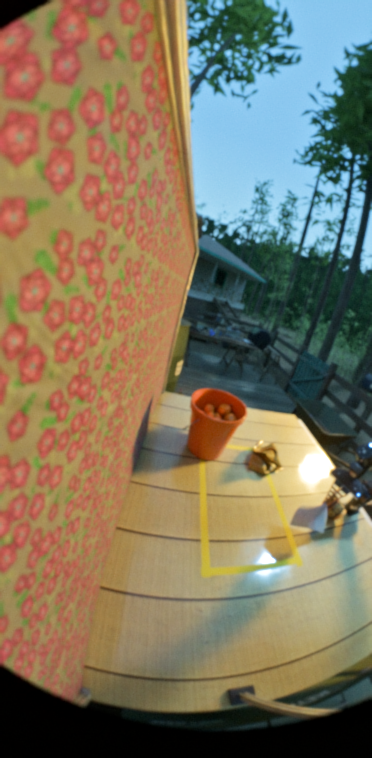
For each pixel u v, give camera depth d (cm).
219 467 77.6
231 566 37.0
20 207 5.5
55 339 12.1
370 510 96.9
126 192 14.9
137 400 50.1
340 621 16.1
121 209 15.5
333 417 234.2
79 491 18.3
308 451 101.6
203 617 21.1
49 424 12.4
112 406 29.4
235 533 48.6
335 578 31.3
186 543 42.0
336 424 223.1
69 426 15.9
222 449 79.6
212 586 30.2
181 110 13.1
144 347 45.2
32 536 7.9
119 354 28.3
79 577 14.2
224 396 93.5
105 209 13.0
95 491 24.2
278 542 46.4
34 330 9.5
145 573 29.9
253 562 38.9
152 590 25.8
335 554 40.5
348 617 16.6
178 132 17.2
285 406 342.9
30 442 9.9
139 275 27.9
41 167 5.3
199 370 400.0
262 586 31.1
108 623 13.7
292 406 350.0
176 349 169.6
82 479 19.3
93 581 19.1
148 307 39.3
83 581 15.0
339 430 213.5
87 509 20.6
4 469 6.9
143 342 42.9
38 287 9.0
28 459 9.5
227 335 435.7
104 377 23.9
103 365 22.8
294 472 82.8
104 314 19.9
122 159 11.5
